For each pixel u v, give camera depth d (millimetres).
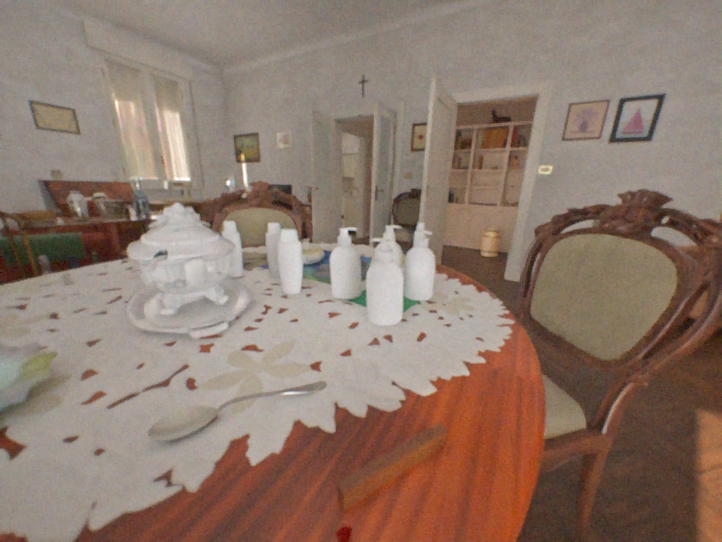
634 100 2454
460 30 3003
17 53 2998
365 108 3738
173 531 219
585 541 840
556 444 670
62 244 2149
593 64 2546
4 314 553
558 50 2644
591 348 776
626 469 1066
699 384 1566
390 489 254
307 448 291
